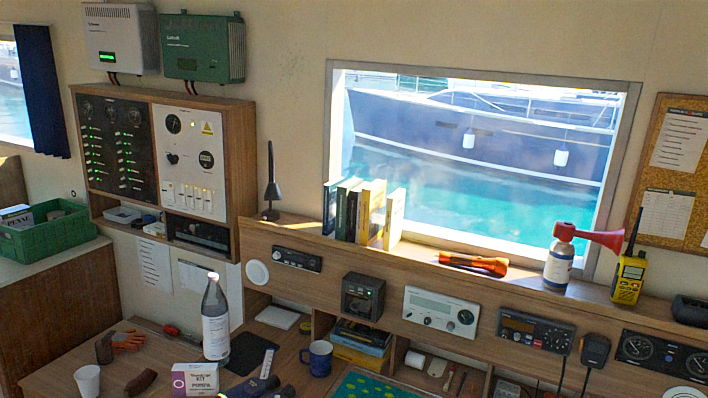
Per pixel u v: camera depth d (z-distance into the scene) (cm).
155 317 226.8
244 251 163.5
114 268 228.0
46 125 213.1
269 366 150.4
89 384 175.7
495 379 152.0
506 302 126.5
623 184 122.0
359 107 1309.9
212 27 151.9
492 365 134.0
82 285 213.5
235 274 189.8
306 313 182.7
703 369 109.4
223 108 151.9
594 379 122.0
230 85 167.7
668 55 110.1
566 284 125.8
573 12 115.9
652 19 109.5
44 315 199.4
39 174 234.6
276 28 153.0
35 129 217.9
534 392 147.2
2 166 230.7
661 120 113.1
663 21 108.7
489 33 125.6
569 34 117.6
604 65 116.3
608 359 118.9
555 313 121.5
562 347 120.8
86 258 212.8
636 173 118.9
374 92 1273.8
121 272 228.3
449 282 132.2
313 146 159.9
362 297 138.8
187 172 168.1
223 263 195.5
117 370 194.9
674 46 109.1
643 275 117.2
